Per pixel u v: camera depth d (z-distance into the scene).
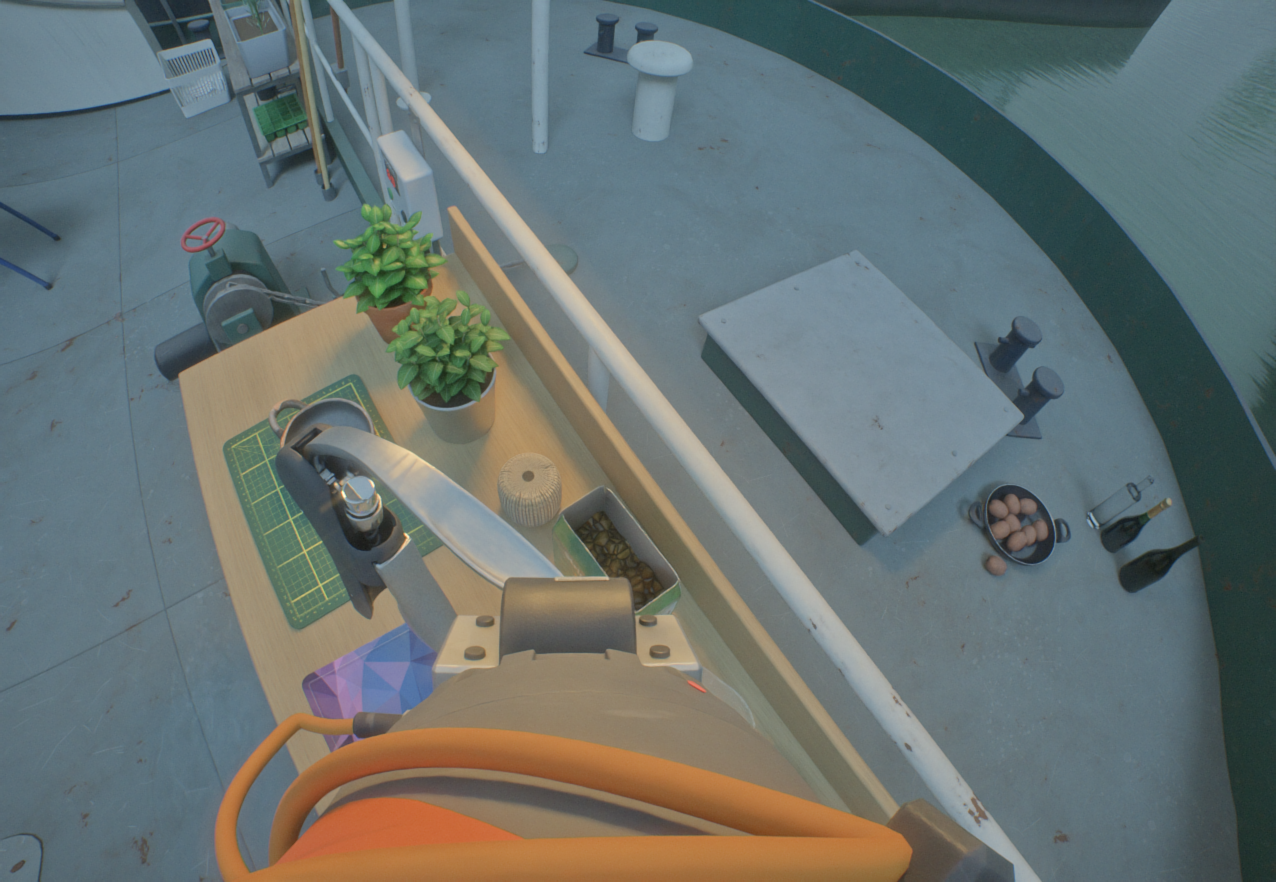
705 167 2.601
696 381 1.937
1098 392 2.209
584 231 2.259
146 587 1.318
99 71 2.370
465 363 0.676
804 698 0.560
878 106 3.225
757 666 0.616
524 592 0.164
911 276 2.390
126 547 1.361
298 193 2.217
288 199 2.192
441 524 0.248
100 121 2.433
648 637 0.178
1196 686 1.544
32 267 1.845
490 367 0.650
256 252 1.499
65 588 1.262
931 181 2.859
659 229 2.319
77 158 2.246
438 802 0.059
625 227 2.300
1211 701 1.519
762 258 2.307
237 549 0.640
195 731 1.160
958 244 2.583
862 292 1.997
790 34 3.327
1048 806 1.320
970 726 1.439
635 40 3.306
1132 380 2.297
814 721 0.553
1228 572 1.670
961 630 1.589
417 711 0.100
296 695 0.567
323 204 2.191
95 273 1.869
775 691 0.604
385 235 0.715
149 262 1.931
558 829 0.052
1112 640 1.613
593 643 0.156
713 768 0.074
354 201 2.217
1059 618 1.639
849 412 1.707
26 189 2.084
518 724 0.081
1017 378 2.143
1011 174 2.724
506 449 0.767
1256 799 1.312
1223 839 1.296
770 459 1.816
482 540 0.253
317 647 0.600
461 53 3.009
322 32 3.122
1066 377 2.221
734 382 1.879
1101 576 1.737
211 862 1.015
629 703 0.090
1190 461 1.956
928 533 1.747
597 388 0.789
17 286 1.784
